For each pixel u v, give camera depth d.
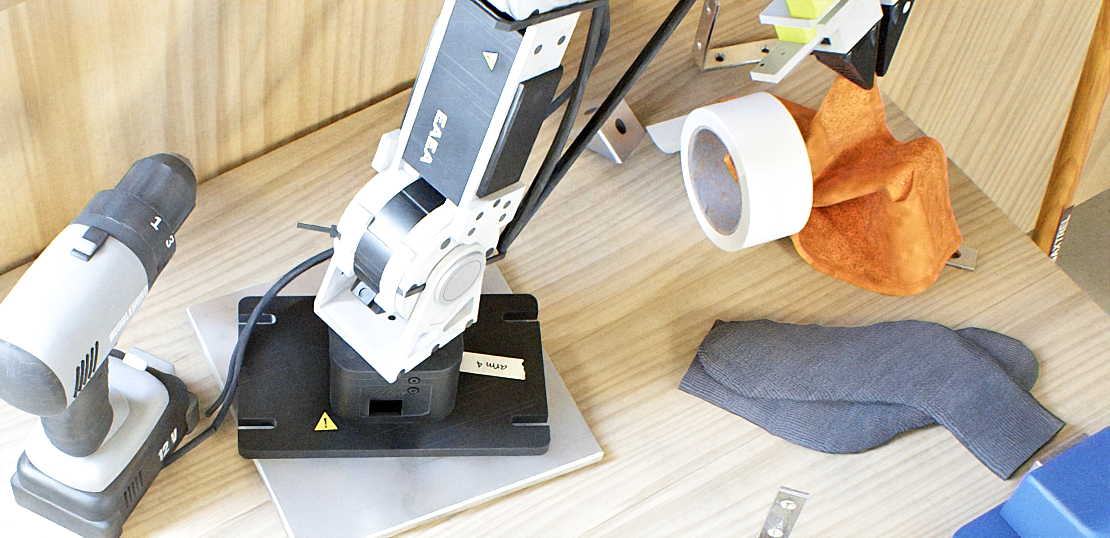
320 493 1.225
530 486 1.244
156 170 1.106
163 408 1.207
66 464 1.168
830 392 1.268
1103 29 1.527
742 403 1.272
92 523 1.192
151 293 1.318
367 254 1.126
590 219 1.360
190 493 1.236
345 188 1.370
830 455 1.261
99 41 1.205
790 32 1.175
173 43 1.247
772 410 1.269
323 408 1.247
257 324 1.281
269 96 1.350
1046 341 1.313
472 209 1.085
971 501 1.245
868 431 1.262
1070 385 1.295
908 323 1.303
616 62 1.439
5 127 1.220
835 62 1.213
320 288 1.191
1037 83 2.118
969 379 1.275
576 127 1.388
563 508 1.236
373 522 1.215
